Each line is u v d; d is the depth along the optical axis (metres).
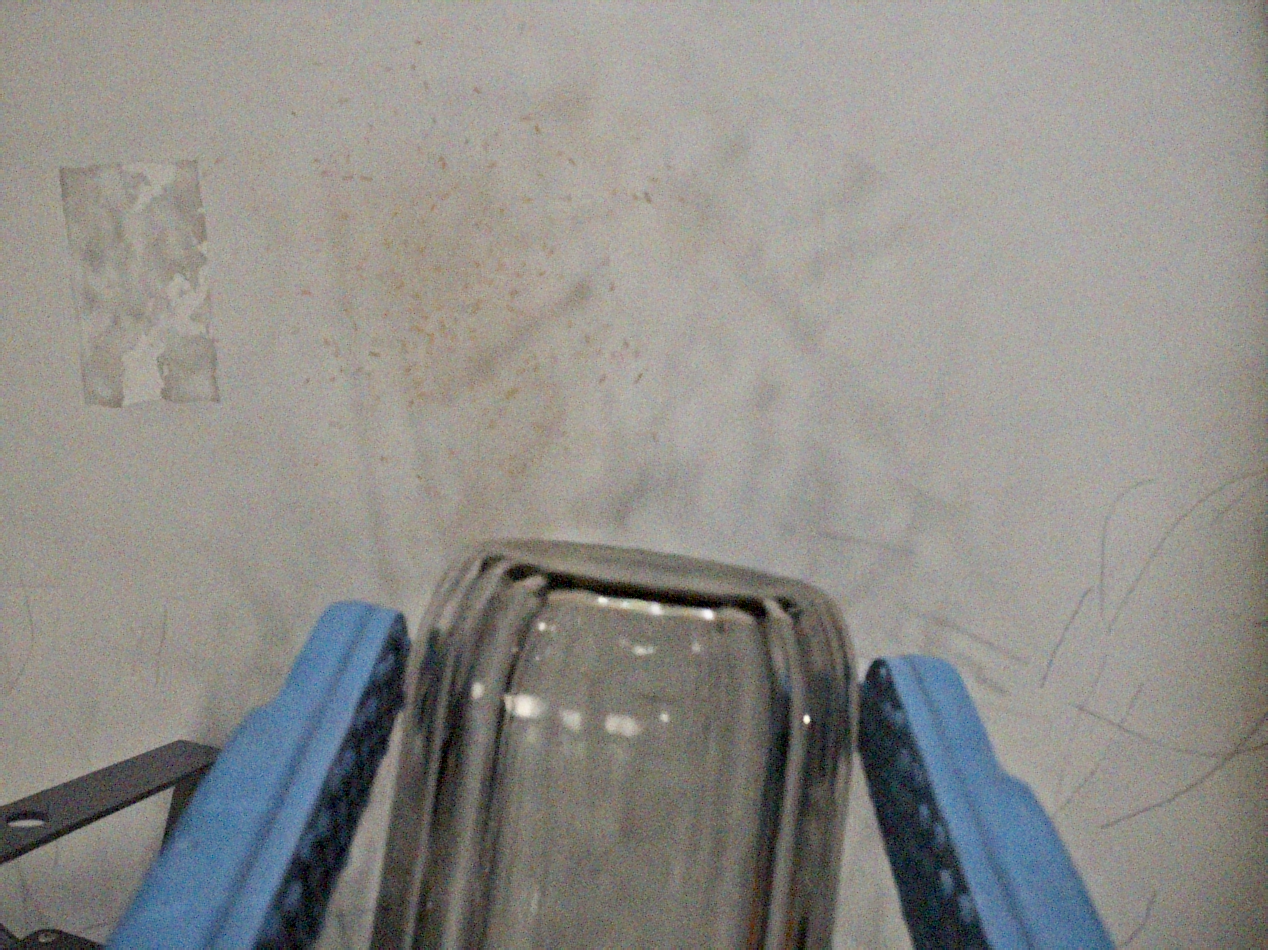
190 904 0.076
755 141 0.281
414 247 0.294
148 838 0.322
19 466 0.314
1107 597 0.283
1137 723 0.286
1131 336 0.276
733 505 0.292
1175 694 0.284
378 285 0.296
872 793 0.113
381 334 0.298
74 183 0.303
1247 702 0.282
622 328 0.290
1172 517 0.279
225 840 0.081
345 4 0.289
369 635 0.110
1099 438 0.279
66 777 0.323
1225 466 0.277
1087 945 0.080
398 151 0.292
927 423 0.284
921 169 0.277
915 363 0.282
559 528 0.298
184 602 0.313
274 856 0.081
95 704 0.319
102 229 0.304
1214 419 0.276
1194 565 0.280
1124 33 0.269
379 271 0.296
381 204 0.294
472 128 0.289
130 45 0.297
